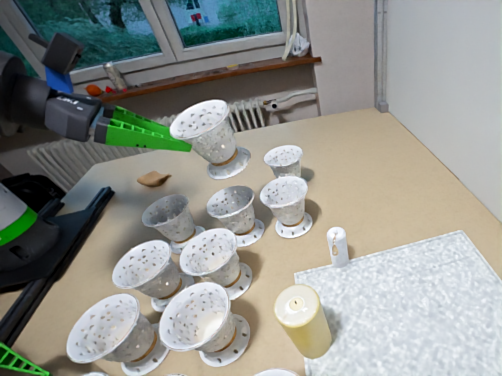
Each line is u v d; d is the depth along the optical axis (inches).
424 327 15.95
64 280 20.97
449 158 28.12
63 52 10.20
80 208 29.24
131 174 34.36
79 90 59.14
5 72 9.21
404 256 20.24
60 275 21.43
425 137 32.35
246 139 38.94
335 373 14.38
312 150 34.42
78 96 12.48
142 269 17.98
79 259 22.79
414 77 31.19
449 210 23.88
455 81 23.73
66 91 11.13
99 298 19.36
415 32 28.22
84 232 25.21
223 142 16.41
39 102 10.32
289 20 60.58
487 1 17.59
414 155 31.52
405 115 36.51
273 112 77.99
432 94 28.24
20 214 20.31
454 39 22.24
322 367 14.67
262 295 18.78
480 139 22.40
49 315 18.39
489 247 20.31
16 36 48.65
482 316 16.07
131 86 60.76
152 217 21.19
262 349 15.83
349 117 41.76
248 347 15.97
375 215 24.19
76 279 20.97
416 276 18.80
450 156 27.83
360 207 25.18
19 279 19.58
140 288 15.83
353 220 23.93
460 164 26.34
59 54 10.15
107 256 22.83
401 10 29.88
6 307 19.14
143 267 18.04
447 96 25.61
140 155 38.73
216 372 14.90
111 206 28.94
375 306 17.33
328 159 32.34
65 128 10.48
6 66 9.24
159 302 18.10
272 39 62.86
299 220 22.57
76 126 10.63
